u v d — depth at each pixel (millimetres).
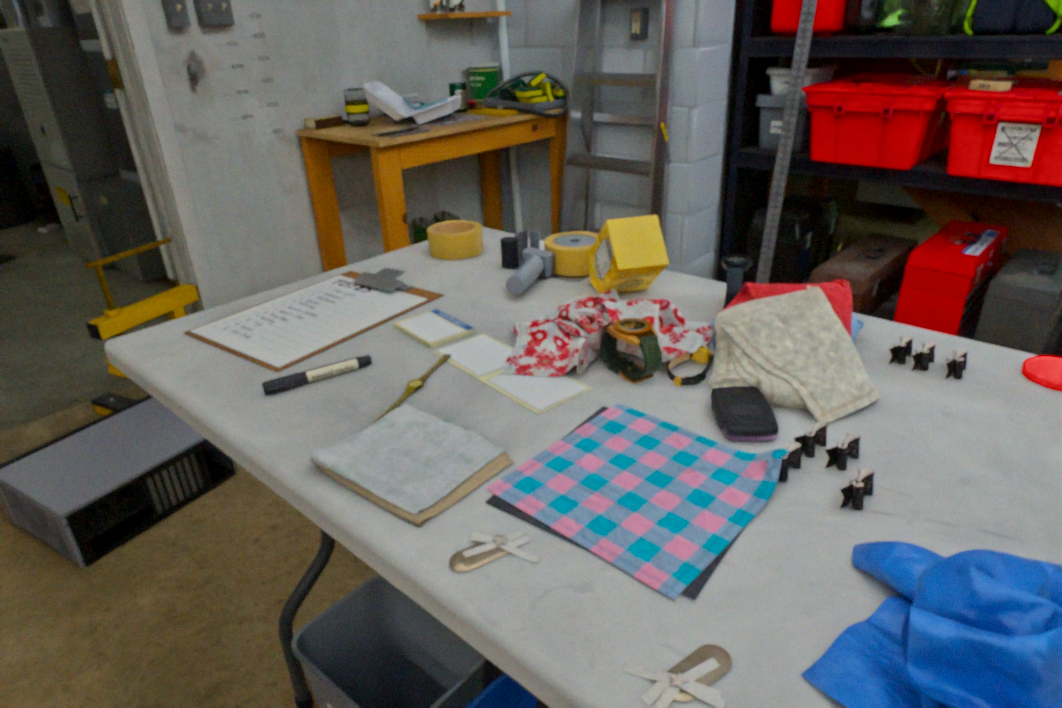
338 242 2709
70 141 3393
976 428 719
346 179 2724
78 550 1610
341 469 665
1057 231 2542
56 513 1567
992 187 2176
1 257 3949
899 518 599
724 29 2531
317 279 1211
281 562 1634
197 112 2248
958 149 2154
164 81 2152
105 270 3677
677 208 2735
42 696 1328
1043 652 384
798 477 656
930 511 605
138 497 1868
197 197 2323
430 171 3021
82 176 3472
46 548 1709
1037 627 414
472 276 1195
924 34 2184
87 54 3227
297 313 1061
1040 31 1998
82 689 1339
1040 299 2170
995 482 638
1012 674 393
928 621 409
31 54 3219
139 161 2328
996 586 428
